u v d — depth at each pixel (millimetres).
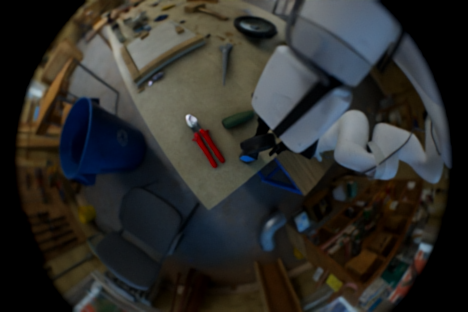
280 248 1274
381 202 670
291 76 98
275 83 119
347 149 245
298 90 102
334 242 629
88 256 645
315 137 121
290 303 671
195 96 426
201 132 402
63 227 525
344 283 335
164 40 412
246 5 475
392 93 1308
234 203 1269
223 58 412
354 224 642
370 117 1460
